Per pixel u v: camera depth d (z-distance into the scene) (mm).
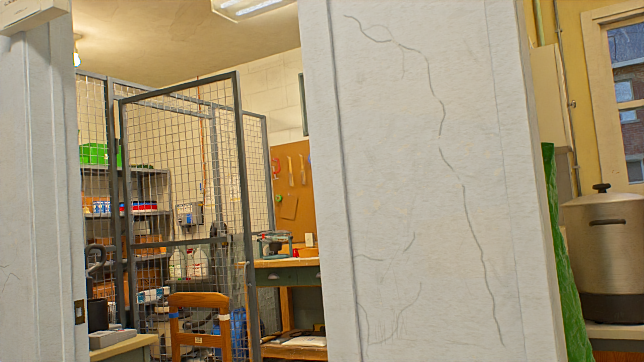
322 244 929
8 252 1453
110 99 3072
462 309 813
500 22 785
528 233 756
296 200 4333
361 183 908
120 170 4799
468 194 813
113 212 3007
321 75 940
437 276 835
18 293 1423
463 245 815
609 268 1390
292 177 4342
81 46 3955
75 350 1451
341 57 935
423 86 855
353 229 913
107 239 4664
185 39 4001
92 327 2030
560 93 1775
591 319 1428
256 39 4136
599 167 2729
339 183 915
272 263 3709
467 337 808
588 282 1433
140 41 3960
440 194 836
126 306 4468
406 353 857
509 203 771
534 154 765
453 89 830
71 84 1541
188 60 4493
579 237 1453
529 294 753
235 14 3460
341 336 904
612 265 1386
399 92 876
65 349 1414
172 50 4214
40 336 1367
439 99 841
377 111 896
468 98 818
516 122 769
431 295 839
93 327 2032
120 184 5088
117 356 1886
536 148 800
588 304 1434
